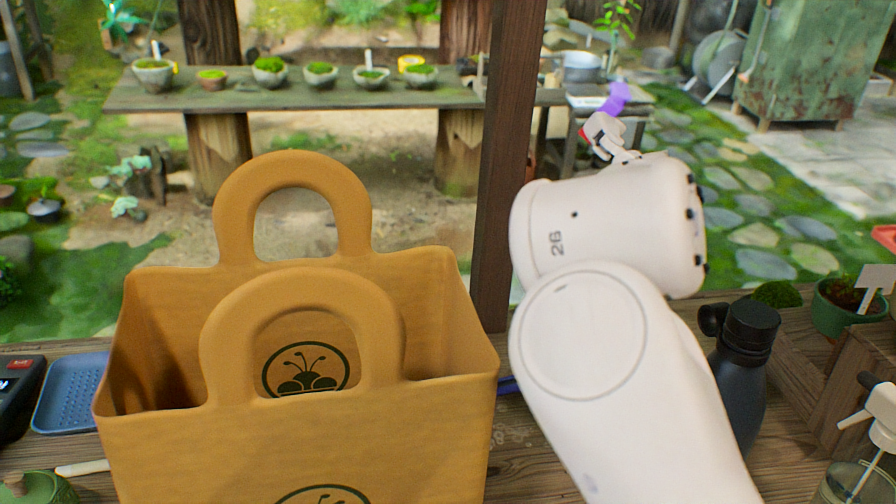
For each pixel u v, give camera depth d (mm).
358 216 590
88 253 2631
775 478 838
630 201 365
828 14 3696
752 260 2870
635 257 364
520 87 830
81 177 3133
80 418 846
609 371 327
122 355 518
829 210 3294
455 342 627
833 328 901
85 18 4495
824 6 3666
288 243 2778
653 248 358
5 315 2283
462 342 602
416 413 498
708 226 3092
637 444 314
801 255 2927
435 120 3957
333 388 688
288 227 2881
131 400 535
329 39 4640
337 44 4628
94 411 446
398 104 2754
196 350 626
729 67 4328
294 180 558
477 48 4249
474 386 494
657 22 5349
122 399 507
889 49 5510
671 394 315
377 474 523
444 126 3025
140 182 2969
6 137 3432
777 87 3874
